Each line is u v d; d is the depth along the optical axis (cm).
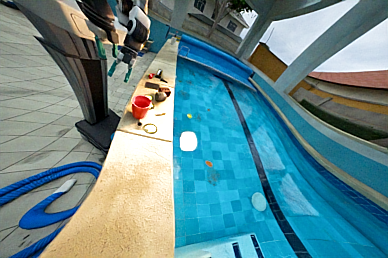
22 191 80.7
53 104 126.5
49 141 102.5
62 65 70.0
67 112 125.4
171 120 73.6
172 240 33.3
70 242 27.8
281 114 228.7
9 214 77.9
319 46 210.6
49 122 112.9
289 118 230.9
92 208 31.1
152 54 383.6
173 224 36.4
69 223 29.0
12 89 125.5
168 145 60.6
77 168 92.6
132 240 30.2
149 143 56.4
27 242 73.8
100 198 32.8
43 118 113.9
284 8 302.4
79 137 112.5
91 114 97.0
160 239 32.4
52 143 102.1
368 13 187.5
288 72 247.8
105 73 87.6
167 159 55.0
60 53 64.2
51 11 43.0
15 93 123.5
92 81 81.1
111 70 40.2
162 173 49.2
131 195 37.2
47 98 129.2
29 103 120.2
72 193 85.9
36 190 83.9
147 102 64.2
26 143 98.5
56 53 66.2
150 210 36.6
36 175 85.2
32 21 60.6
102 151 107.1
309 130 190.5
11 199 79.5
